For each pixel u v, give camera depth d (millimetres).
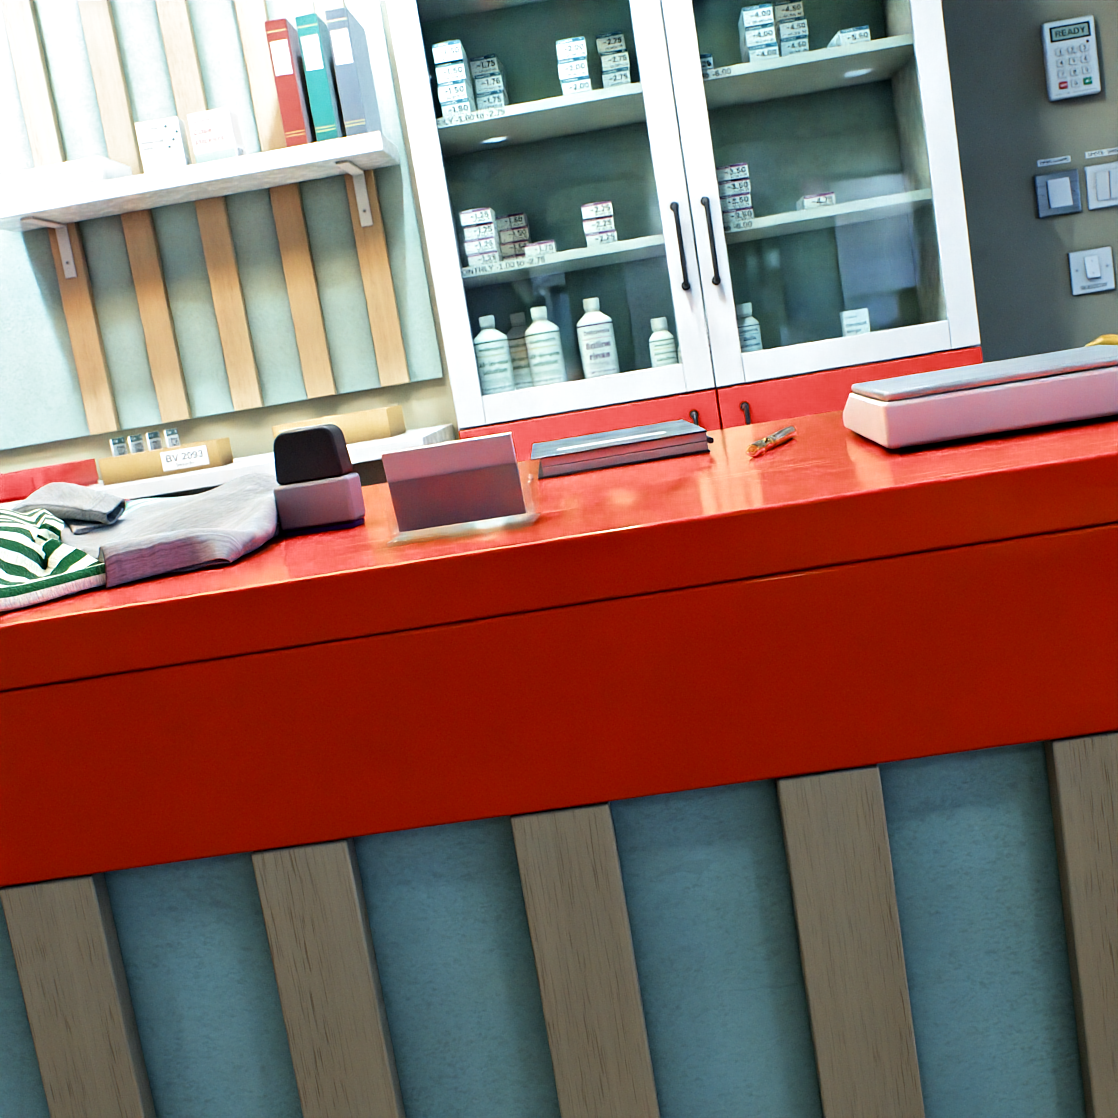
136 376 3001
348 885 847
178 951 881
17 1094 902
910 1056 844
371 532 1010
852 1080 849
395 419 2825
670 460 1198
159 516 1088
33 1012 871
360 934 851
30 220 2779
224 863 870
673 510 847
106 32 2871
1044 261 2886
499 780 830
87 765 842
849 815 824
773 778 843
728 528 800
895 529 795
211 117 2755
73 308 2961
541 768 827
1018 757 833
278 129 2883
